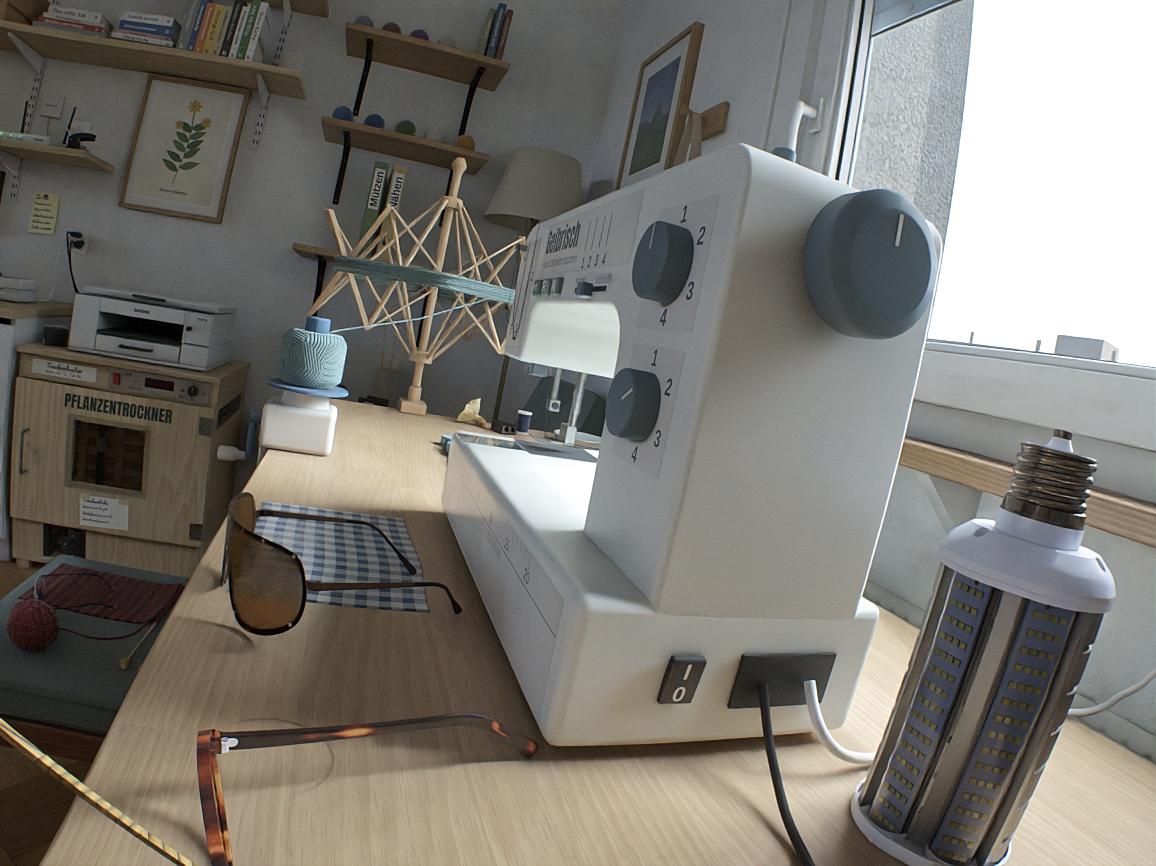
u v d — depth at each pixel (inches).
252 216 84.76
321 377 29.65
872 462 12.44
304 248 76.96
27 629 29.63
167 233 81.27
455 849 8.67
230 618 13.69
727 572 11.75
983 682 9.71
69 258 73.52
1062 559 8.88
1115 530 18.68
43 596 36.28
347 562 18.59
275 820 8.26
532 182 83.63
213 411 67.46
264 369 88.89
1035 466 9.60
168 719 9.67
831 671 12.95
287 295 88.23
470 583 19.22
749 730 12.66
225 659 12.03
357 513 23.26
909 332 12.22
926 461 27.26
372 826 8.72
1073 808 11.48
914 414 36.60
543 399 75.11
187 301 69.75
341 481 27.00
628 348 14.05
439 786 10.04
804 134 50.30
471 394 99.17
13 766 36.39
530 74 93.41
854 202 10.23
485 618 17.04
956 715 9.87
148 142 77.38
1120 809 11.48
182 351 67.11
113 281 79.81
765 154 10.91
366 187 89.10
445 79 89.71
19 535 62.33
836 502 12.31
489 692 13.40
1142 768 13.33
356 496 25.37
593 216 17.62
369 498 25.50
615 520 13.33
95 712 28.72
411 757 10.63
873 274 10.42
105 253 78.76
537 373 26.35
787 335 11.31
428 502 26.80
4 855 30.04
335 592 16.43
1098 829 10.73
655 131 75.42
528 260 23.94
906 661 19.15
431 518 24.73
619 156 88.48
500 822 9.49
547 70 94.08
